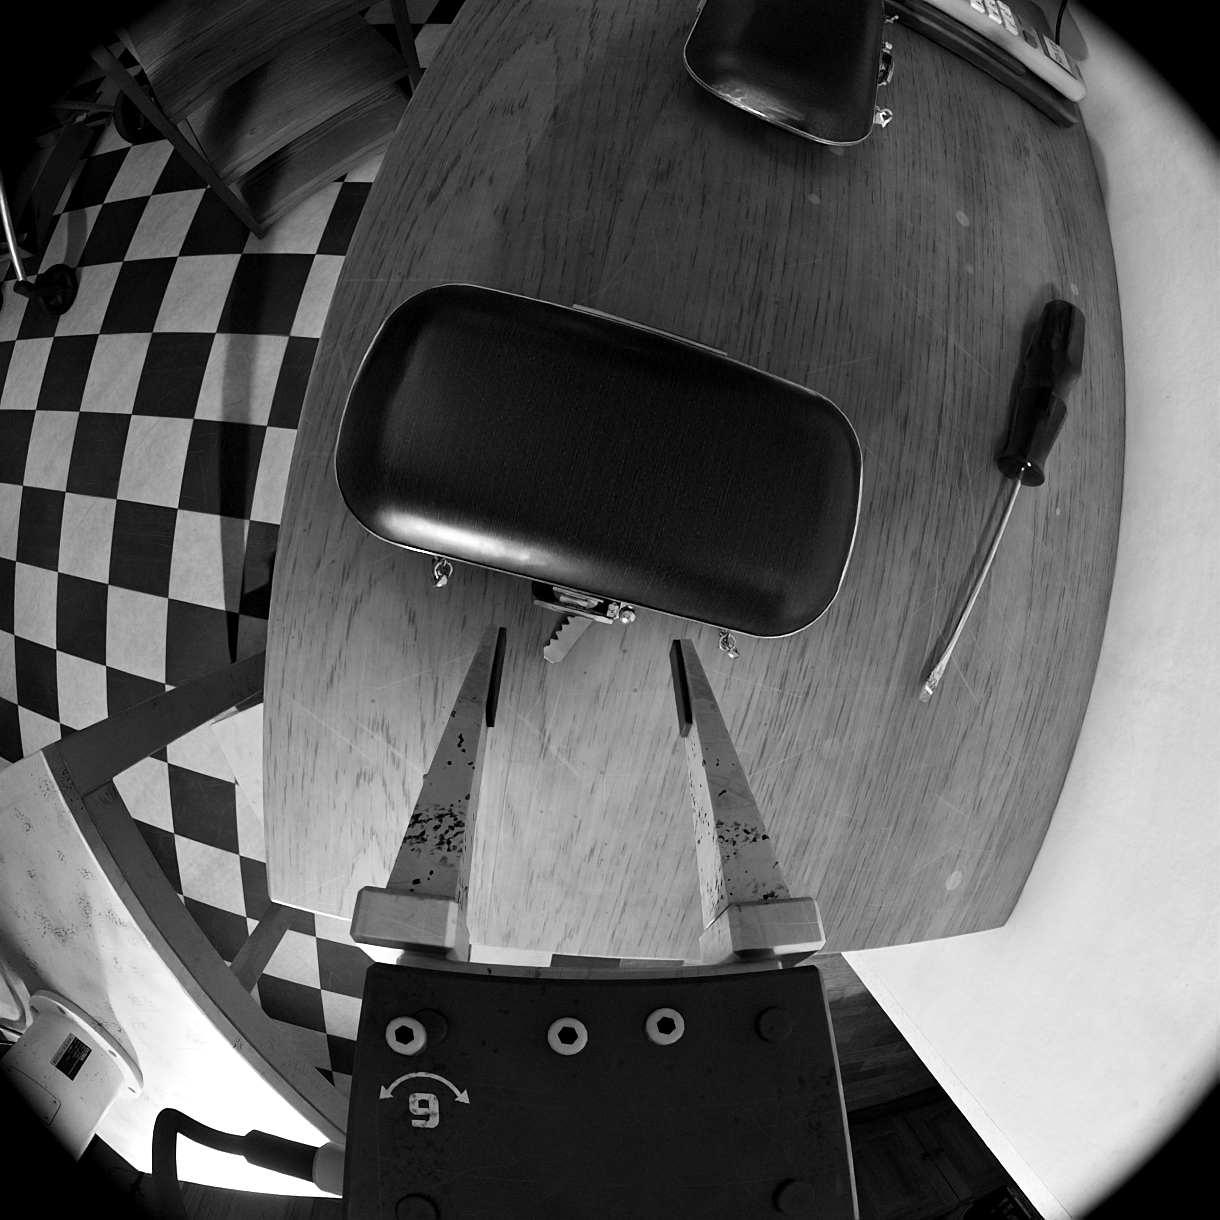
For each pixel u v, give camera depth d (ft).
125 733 0.952
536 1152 0.175
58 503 2.961
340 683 0.685
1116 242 0.764
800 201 0.682
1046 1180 0.473
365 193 3.050
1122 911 0.655
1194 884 0.522
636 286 0.672
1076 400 0.790
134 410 2.998
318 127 2.712
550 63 0.602
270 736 0.679
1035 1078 0.662
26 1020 0.707
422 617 0.690
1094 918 0.713
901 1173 3.626
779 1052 0.222
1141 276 0.715
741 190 0.670
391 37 2.810
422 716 0.705
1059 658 0.845
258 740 2.640
